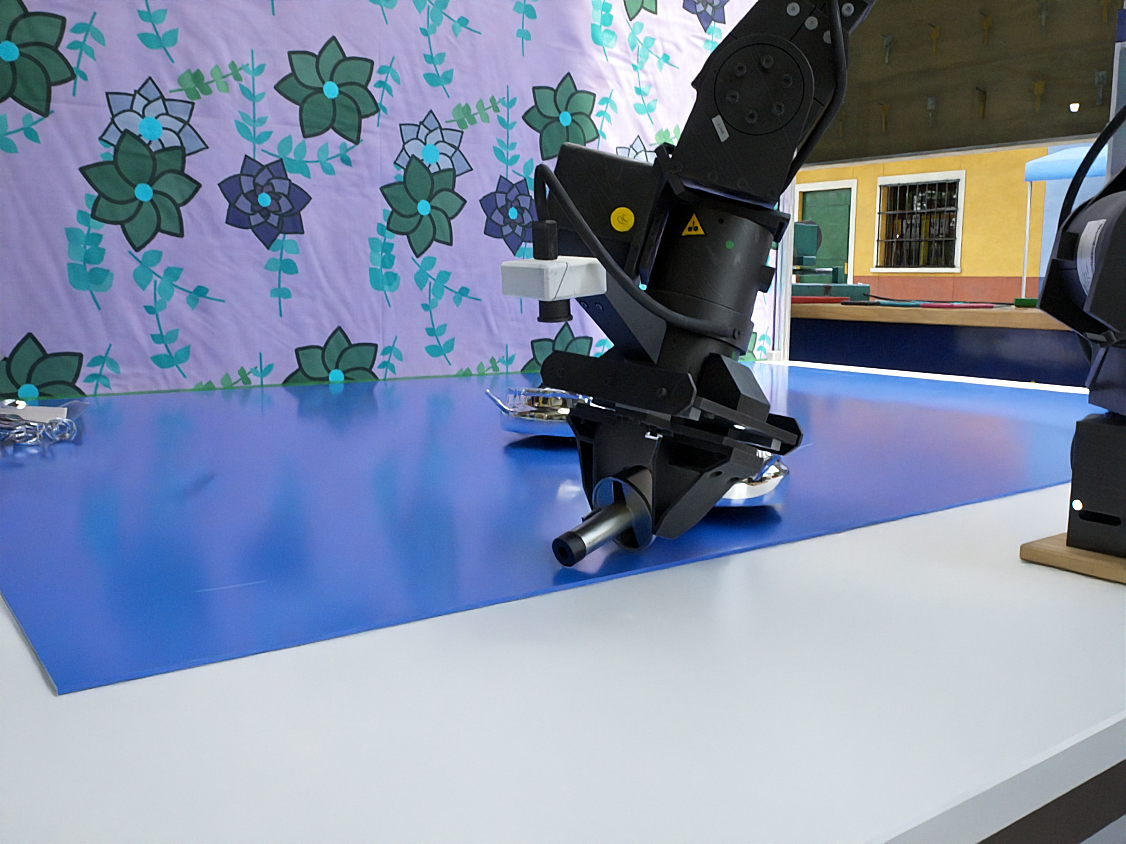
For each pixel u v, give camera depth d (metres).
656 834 0.266
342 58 1.348
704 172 0.496
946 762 0.308
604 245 0.518
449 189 1.467
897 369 2.057
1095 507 0.517
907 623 0.435
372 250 1.401
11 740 0.315
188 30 1.227
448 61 1.442
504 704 0.348
